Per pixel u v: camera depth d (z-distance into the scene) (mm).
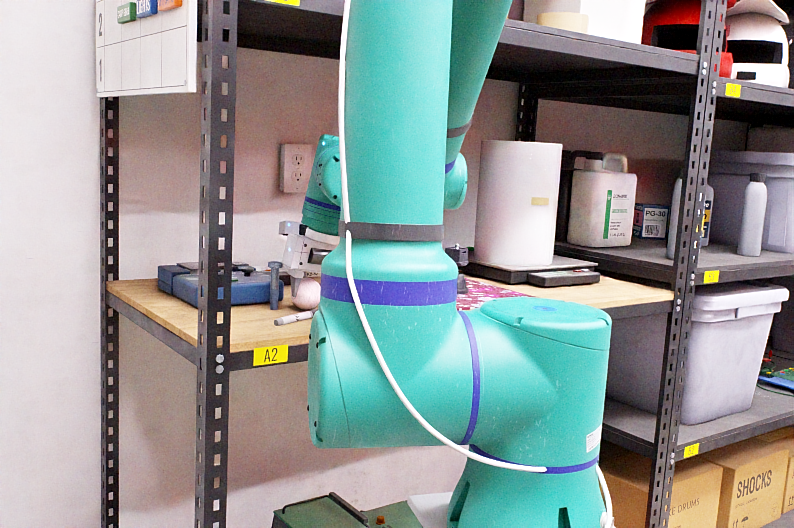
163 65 1224
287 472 2019
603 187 2189
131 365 1734
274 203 1879
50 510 1678
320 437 838
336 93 1933
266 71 1815
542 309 927
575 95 2148
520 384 858
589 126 2491
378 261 824
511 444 887
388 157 827
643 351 2215
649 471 2233
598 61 1894
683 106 2697
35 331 1605
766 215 2356
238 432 1917
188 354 1252
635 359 2242
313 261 1412
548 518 882
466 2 1008
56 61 1550
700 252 2233
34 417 1630
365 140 834
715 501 2298
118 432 1715
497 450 898
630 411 2225
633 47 1649
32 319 1598
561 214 2296
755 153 2344
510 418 865
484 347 862
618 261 2056
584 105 2463
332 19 1467
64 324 1636
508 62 2022
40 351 1616
